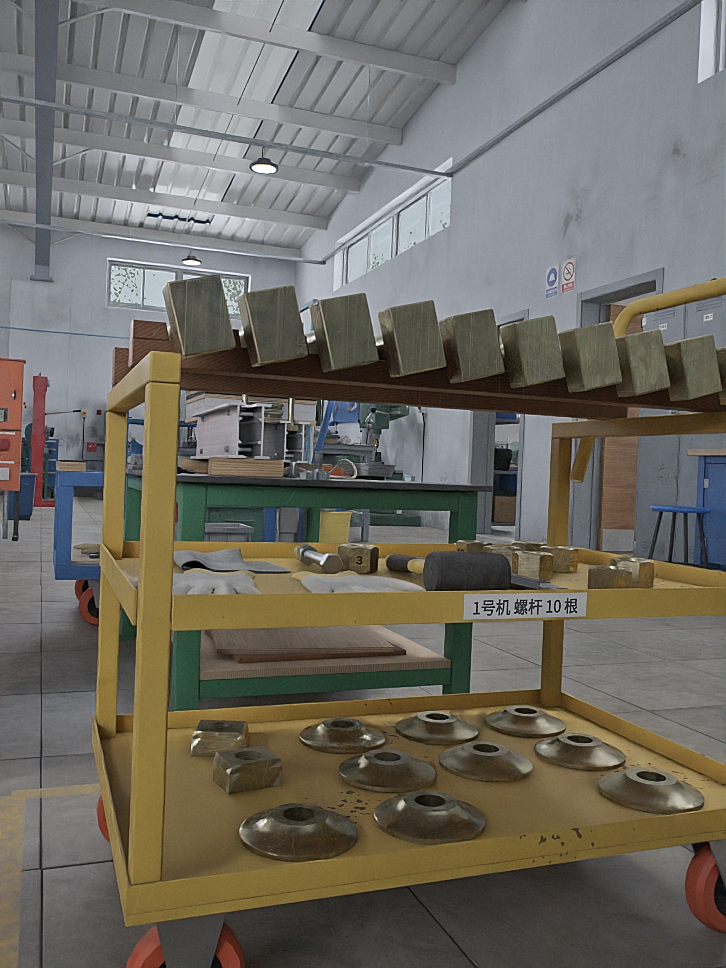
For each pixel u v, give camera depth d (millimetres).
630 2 6554
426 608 923
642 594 1024
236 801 1108
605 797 1174
